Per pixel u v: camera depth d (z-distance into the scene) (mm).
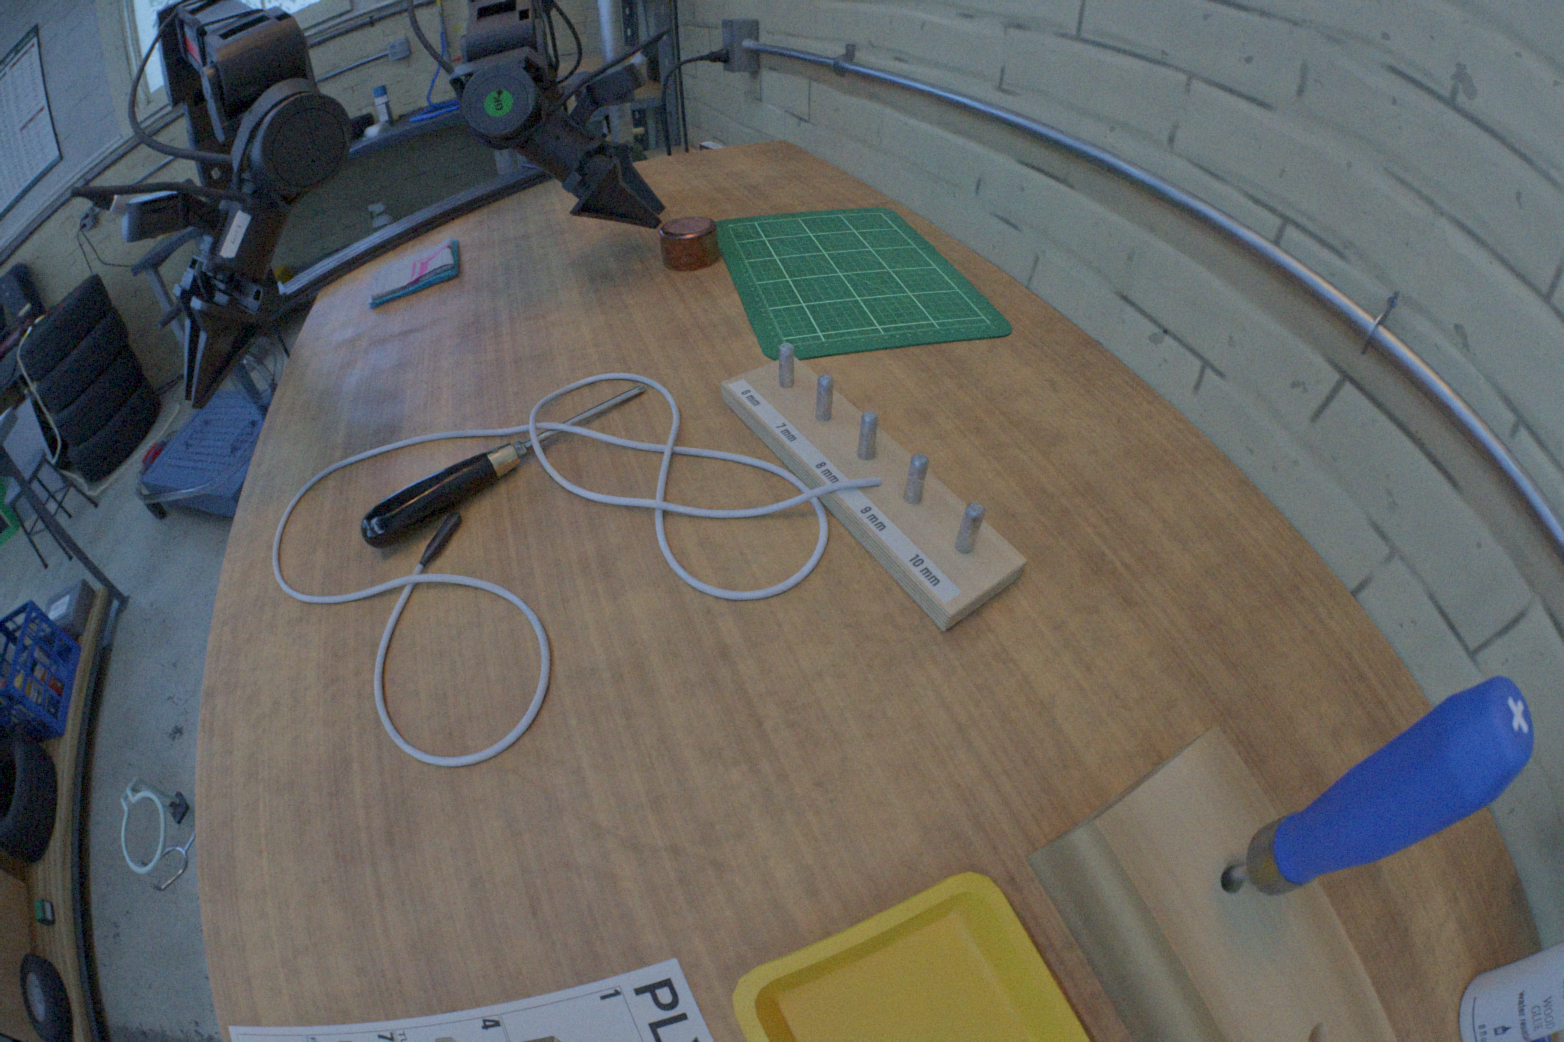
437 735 258
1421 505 241
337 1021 155
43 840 535
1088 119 393
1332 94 198
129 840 779
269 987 155
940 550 314
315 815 221
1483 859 157
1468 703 68
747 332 479
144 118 1264
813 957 182
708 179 748
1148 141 352
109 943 553
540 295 535
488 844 225
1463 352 186
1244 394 364
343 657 282
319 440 406
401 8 1756
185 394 278
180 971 611
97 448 1607
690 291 527
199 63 202
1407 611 262
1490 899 136
